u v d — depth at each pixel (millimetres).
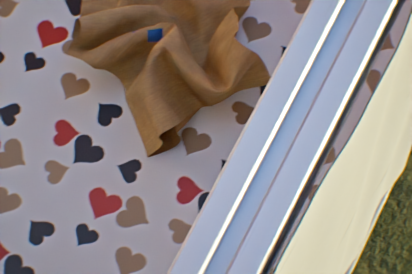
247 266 560
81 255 1225
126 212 1241
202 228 568
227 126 1275
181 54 1208
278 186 575
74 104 1291
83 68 1307
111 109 1287
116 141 1272
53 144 1273
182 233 1231
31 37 1324
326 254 761
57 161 1266
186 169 1258
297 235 580
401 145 1128
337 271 950
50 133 1278
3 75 1307
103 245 1228
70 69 1307
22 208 1247
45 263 1223
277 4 1330
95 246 1228
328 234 714
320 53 612
